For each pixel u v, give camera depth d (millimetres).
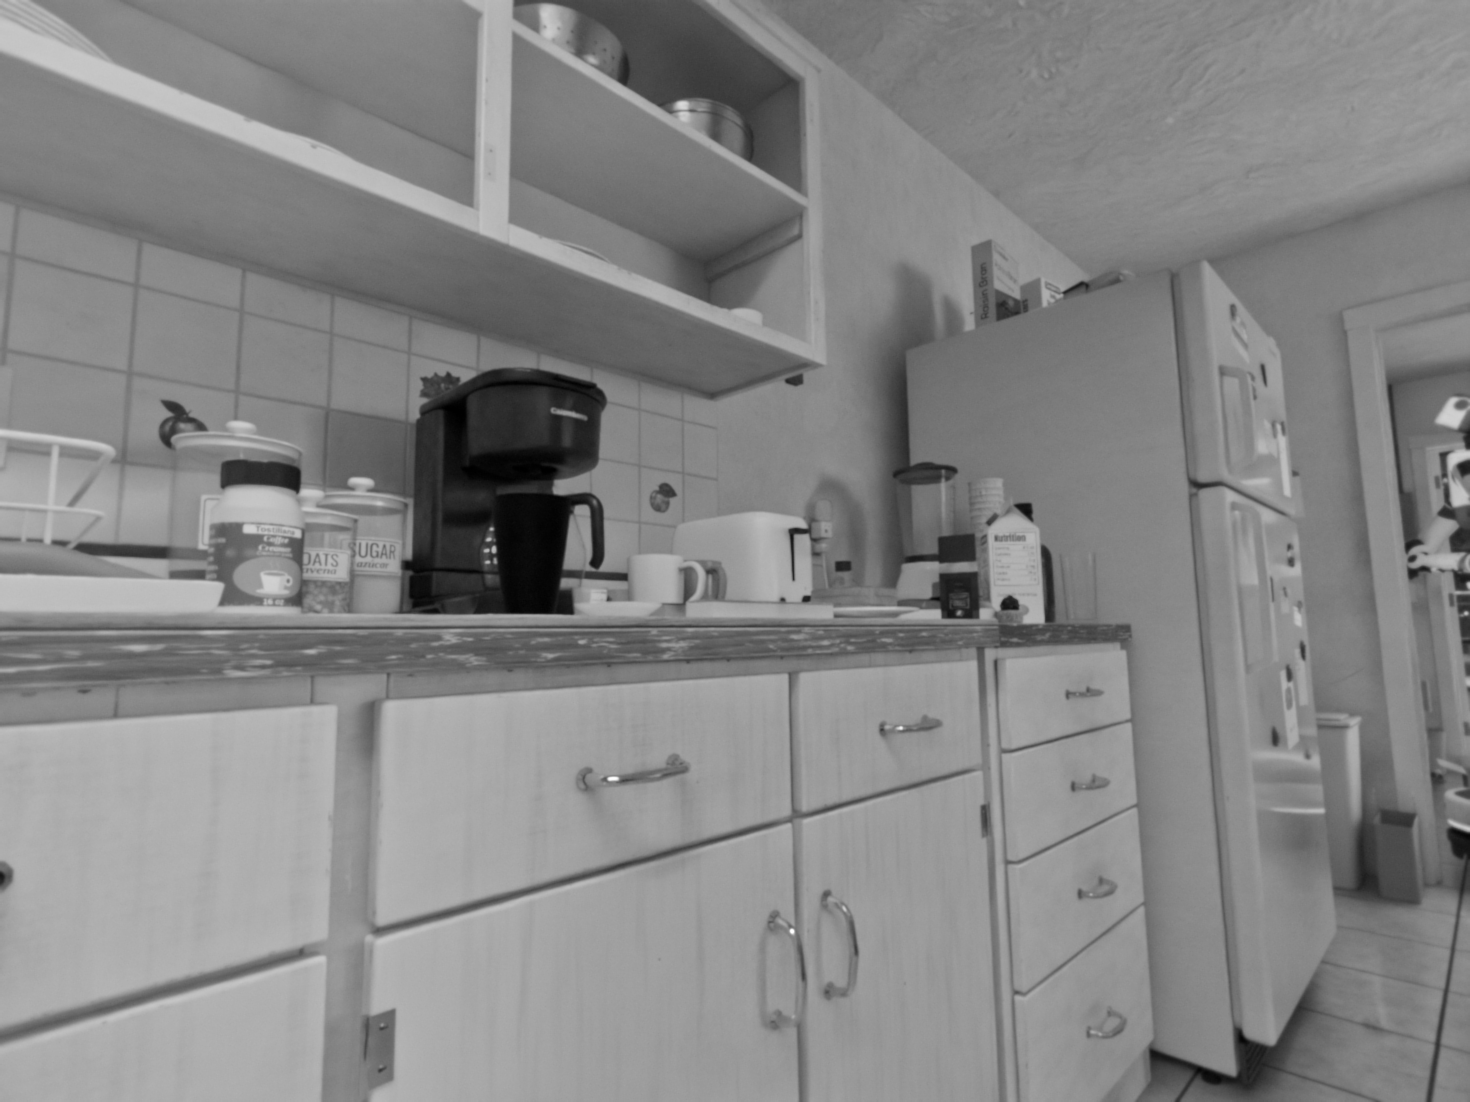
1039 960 1194
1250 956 1477
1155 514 1650
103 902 418
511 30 1016
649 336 1319
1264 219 2940
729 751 759
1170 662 1610
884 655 999
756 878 770
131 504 924
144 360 946
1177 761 1588
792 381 1819
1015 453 1883
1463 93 2267
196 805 451
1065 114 2325
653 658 691
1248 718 1519
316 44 1037
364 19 996
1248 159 2566
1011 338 1911
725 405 1679
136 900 428
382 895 519
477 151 975
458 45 1043
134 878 428
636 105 1166
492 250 1019
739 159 1322
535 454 974
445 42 1037
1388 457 2828
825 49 2055
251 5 972
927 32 2003
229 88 1041
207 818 455
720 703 756
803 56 1472
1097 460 1743
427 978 535
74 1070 404
